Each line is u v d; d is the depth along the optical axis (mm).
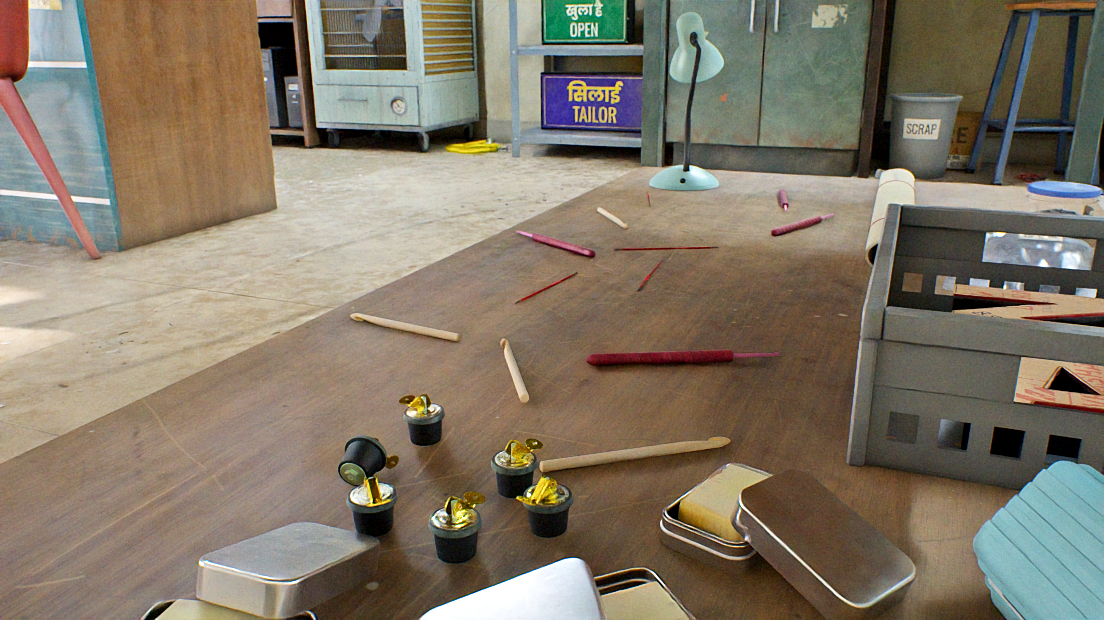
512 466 570
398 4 3792
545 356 841
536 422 700
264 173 2566
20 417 1221
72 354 1458
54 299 1760
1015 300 852
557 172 3251
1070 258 1029
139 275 1928
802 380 778
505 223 2407
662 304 995
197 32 2276
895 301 960
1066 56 2942
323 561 459
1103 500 412
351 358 841
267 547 473
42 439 1154
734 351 849
